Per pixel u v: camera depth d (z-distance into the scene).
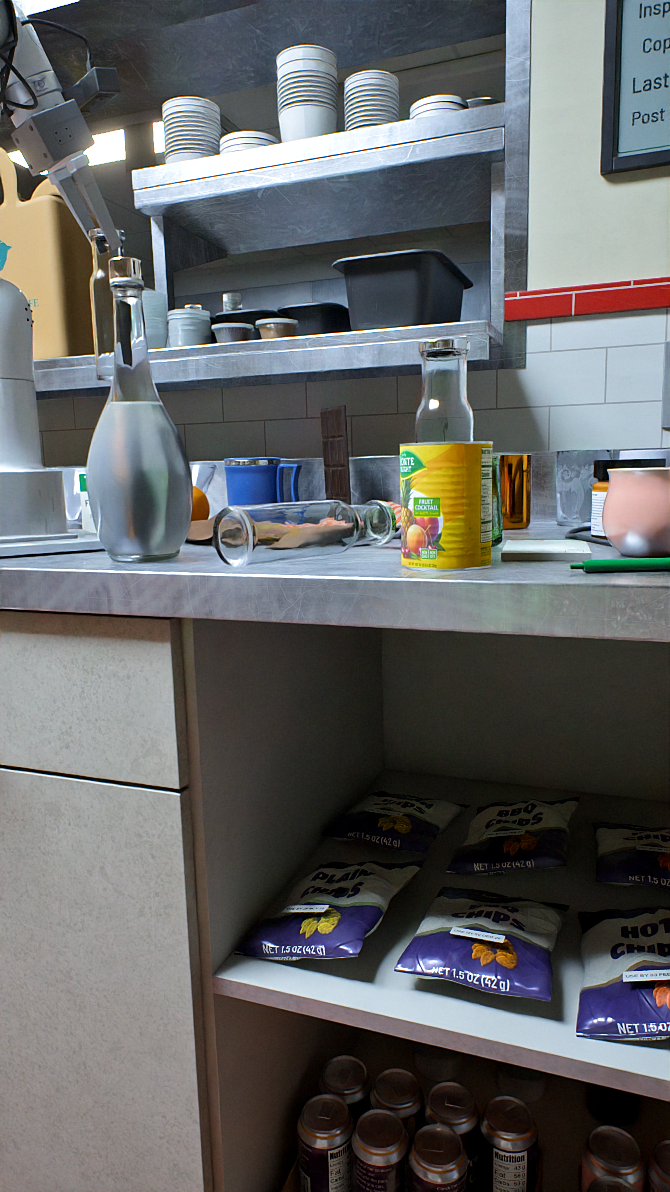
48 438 1.460
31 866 0.804
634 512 0.668
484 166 1.176
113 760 0.744
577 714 1.161
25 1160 0.881
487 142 1.117
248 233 1.480
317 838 1.020
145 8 1.321
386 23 1.406
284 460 1.265
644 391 1.095
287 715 0.916
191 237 1.468
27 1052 0.851
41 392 1.447
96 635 0.727
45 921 0.810
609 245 1.080
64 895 0.794
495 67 3.326
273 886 0.897
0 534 0.842
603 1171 0.847
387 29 1.425
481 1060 1.165
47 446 1.464
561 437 1.143
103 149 4.063
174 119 1.319
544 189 1.097
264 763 0.863
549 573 0.607
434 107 1.173
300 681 0.949
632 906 0.871
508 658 1.183
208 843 0.754
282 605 0.641
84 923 0.791
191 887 0.748
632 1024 0.663
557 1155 1.002
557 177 1.089
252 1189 0.874
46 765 0.774
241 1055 0.836
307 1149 0.901
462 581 0.586
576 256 1.097
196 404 1.342
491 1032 0.683
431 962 0.731
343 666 1.088
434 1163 0.854
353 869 0.898
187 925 0.746
